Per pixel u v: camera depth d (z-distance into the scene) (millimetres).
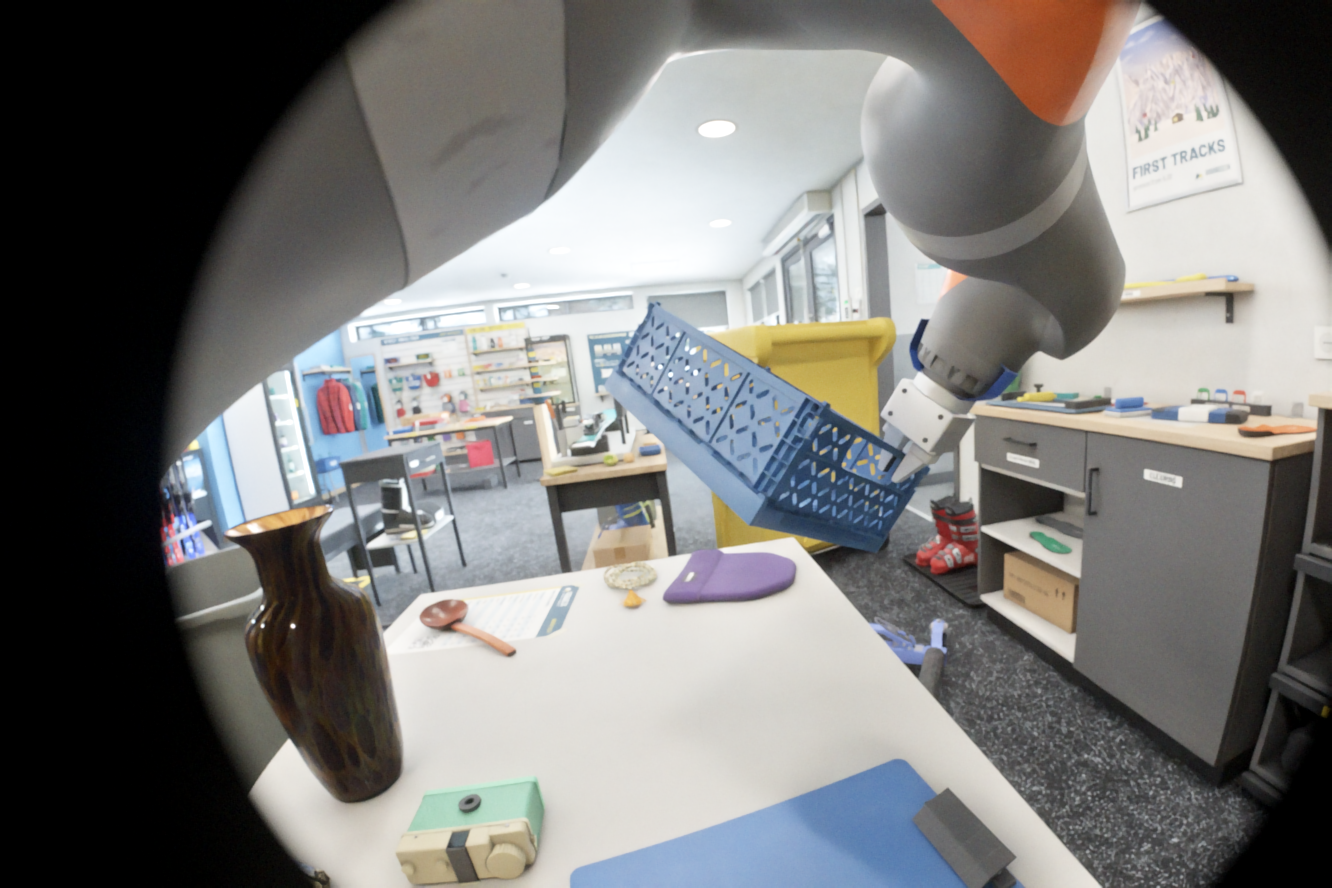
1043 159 242
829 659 692
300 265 66
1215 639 1103
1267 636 1047
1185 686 1192
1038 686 1697
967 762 488
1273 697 1017
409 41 54
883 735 541
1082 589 1536
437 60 59
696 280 8119
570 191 3605
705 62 2160
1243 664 1049
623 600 935
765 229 5359
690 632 799
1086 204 328
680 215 4553
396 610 2780
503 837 398
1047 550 1770
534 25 66
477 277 5969
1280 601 1035
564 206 3916
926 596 2435
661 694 649
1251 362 1322
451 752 557
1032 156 234
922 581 2597
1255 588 1004
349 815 455
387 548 3350
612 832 443
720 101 2546
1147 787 1213
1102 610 1462
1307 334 1140
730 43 191
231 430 4703
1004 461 1841
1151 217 1558
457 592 1032
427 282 5793
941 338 502
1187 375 1539
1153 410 1329
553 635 824
